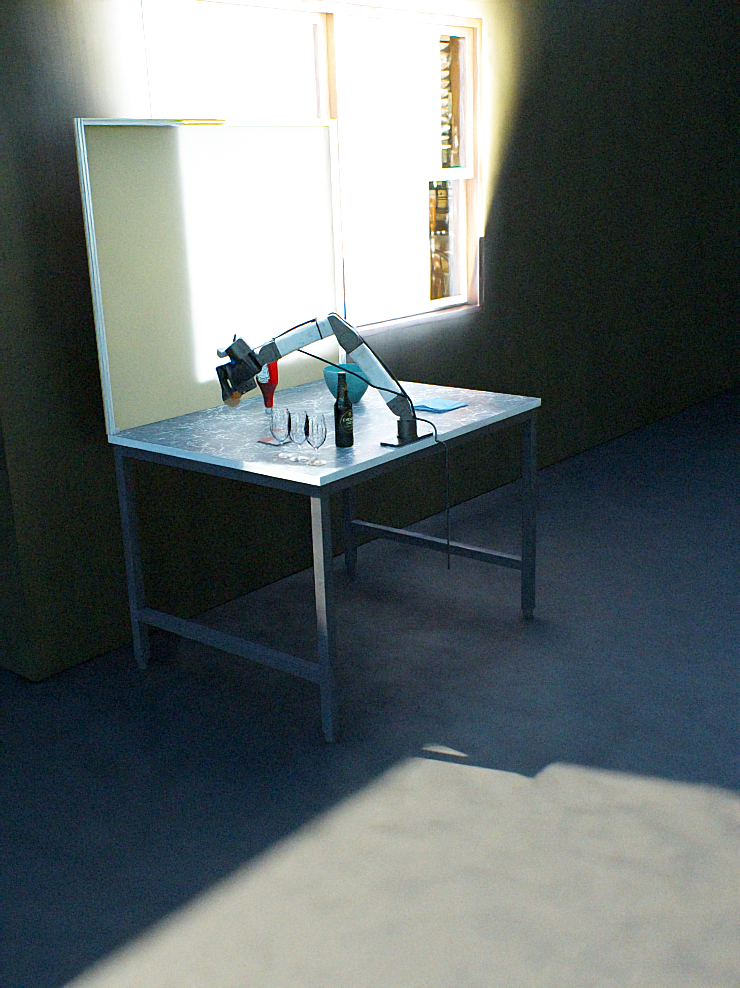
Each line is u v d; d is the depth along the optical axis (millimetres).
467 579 4689
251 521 4556
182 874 2817
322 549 3234
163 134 3720
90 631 4019
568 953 2497
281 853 2887
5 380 3594
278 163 4156
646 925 2579
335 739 3424
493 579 4680
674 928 2566
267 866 2836
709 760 3256
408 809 3060
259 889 2749
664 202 6856
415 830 2965
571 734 3423
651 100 6523
